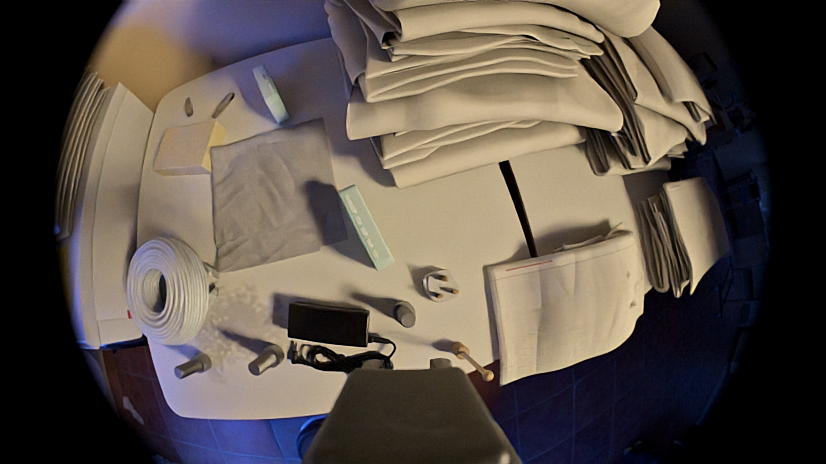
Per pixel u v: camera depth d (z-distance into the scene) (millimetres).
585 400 972
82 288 127
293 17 365
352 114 245
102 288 170
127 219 260
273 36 388
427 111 231
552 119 265
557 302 303
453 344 305
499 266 341
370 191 348
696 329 1257
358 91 250
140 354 652
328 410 255
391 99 240
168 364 216
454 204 362
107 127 202
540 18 162
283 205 318
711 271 1516
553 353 294
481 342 313
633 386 1025
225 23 300
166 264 216
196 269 247
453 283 314
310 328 259
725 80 799
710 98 513
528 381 977
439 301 305
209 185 309
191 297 221
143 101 327
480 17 150
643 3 105
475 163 344
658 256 393
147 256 212
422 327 308
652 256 402
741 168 1731
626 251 300
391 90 226
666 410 983
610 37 272
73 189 144
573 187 412
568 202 400
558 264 314
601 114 274
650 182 479
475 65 213
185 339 215
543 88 259
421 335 305
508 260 352
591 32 194
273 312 281
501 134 348
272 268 297
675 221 335
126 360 602
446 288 311
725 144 1983
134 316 183
